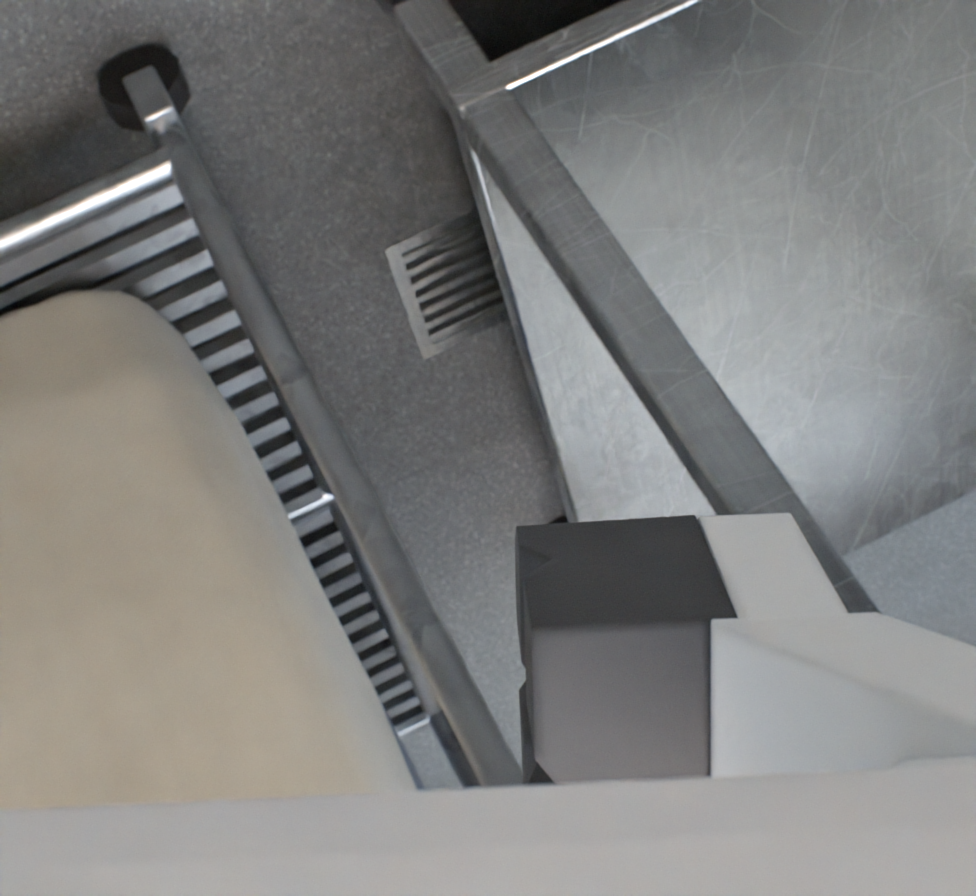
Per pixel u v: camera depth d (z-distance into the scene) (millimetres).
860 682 79
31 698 1109
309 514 1634
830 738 81
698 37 1345
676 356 1146
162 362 1277
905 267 1643
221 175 1482
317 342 1661
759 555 95
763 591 90
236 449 1263
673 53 1346
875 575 2378
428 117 1528
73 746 1083
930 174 1565
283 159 1497
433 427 1811
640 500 1730
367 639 1796
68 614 1137
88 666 1114
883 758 78
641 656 88
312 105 1470
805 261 1579
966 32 1458
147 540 1161
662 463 1703
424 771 2264
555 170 1252
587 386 1578
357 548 1692
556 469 1671
